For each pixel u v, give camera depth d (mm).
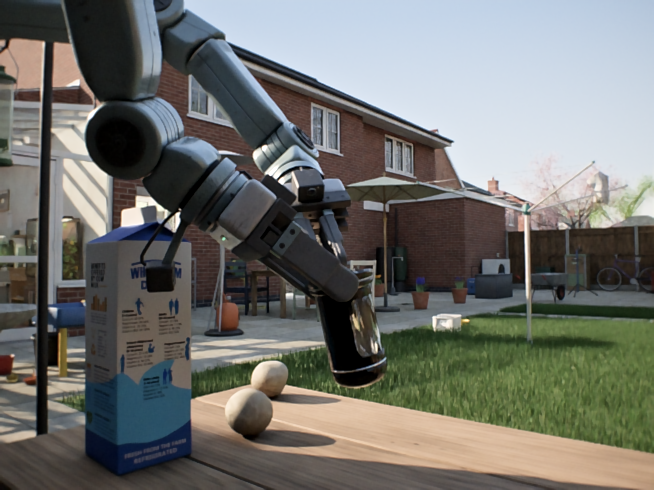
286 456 535
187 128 9743
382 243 15446
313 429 625
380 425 637
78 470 495
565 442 565
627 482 456
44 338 1177
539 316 7678
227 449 556
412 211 15196
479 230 14959
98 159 423
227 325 5959
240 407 585
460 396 2892
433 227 14747
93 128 414
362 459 526
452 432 607
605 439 2234
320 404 736
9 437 2388
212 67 702
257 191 430
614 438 2320
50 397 3138
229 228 421
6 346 5118
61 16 662
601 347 4824
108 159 420
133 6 392
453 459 522
